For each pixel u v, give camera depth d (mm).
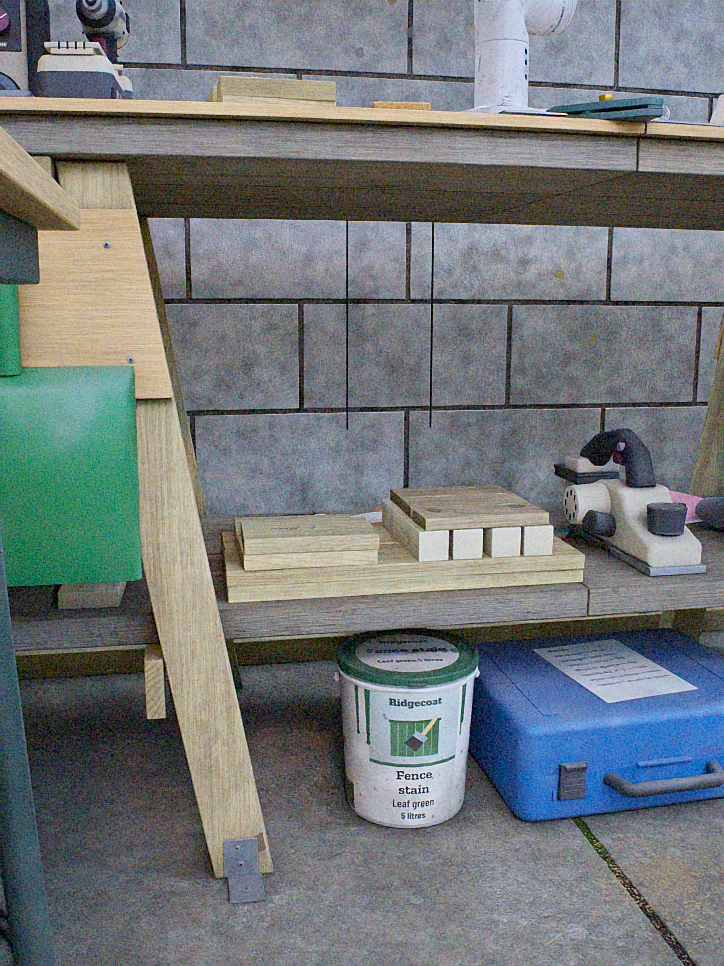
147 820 1209
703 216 1460
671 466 2117
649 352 2057
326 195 1230
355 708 1187
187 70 1773
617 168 993
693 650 1431
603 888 1065
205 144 910
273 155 924
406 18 1831
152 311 940
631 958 945
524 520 1159
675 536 1232
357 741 1196
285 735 1458
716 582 1192
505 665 1375
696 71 1961
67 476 903
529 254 1966
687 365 2080
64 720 1504
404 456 1997
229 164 960
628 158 993
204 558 1010
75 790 1283
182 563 1006
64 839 1162
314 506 1977
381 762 1177
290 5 1786
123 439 902
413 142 948
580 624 1865
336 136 932
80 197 920
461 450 2016
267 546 1098
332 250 1886
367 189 1166
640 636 1499
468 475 2029
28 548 919
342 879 1085
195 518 1000
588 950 958
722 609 1924
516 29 1327
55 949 956
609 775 1201
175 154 907
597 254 1994
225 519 1533
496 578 1160
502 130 963
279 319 1892
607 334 2031
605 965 935
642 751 1211
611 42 1916
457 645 1255
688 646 1453
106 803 1250
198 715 1041
